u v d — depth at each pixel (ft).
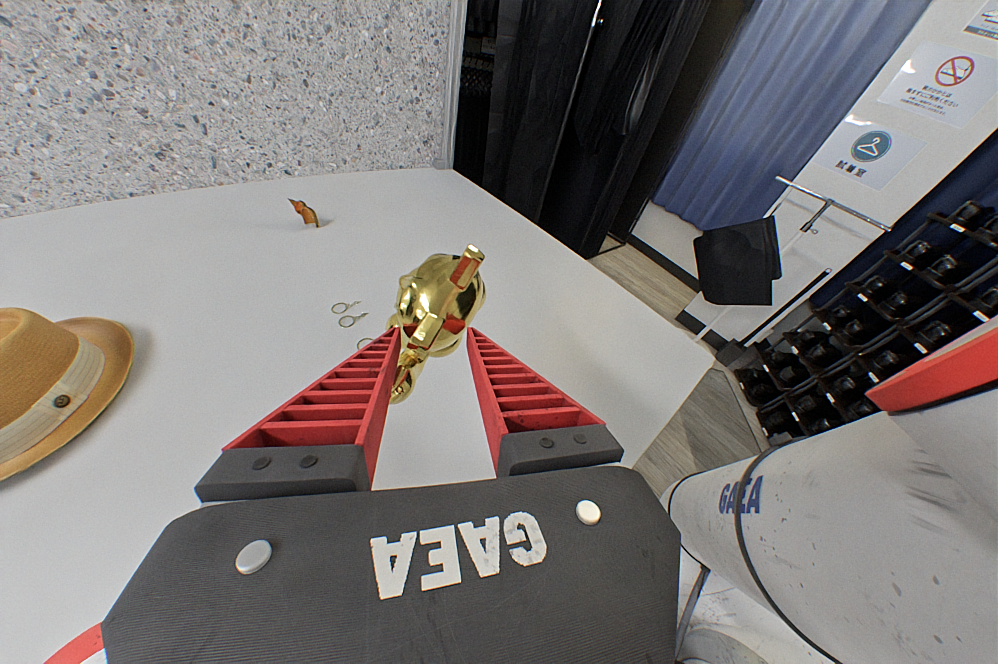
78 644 0.262
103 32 1.430
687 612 0.676
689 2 3.602
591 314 2.098
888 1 3.185
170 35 1.649
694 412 4.535
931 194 3.438
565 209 6.590
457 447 1.233
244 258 1.807
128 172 1.968
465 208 2.987
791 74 4.531
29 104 1.392
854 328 3.497
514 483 0.221
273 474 0.211
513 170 4.917
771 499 0.261
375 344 0.472
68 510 0.752
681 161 6.610
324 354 1.423
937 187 3.369
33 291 1.269
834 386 3.597
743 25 4.825
